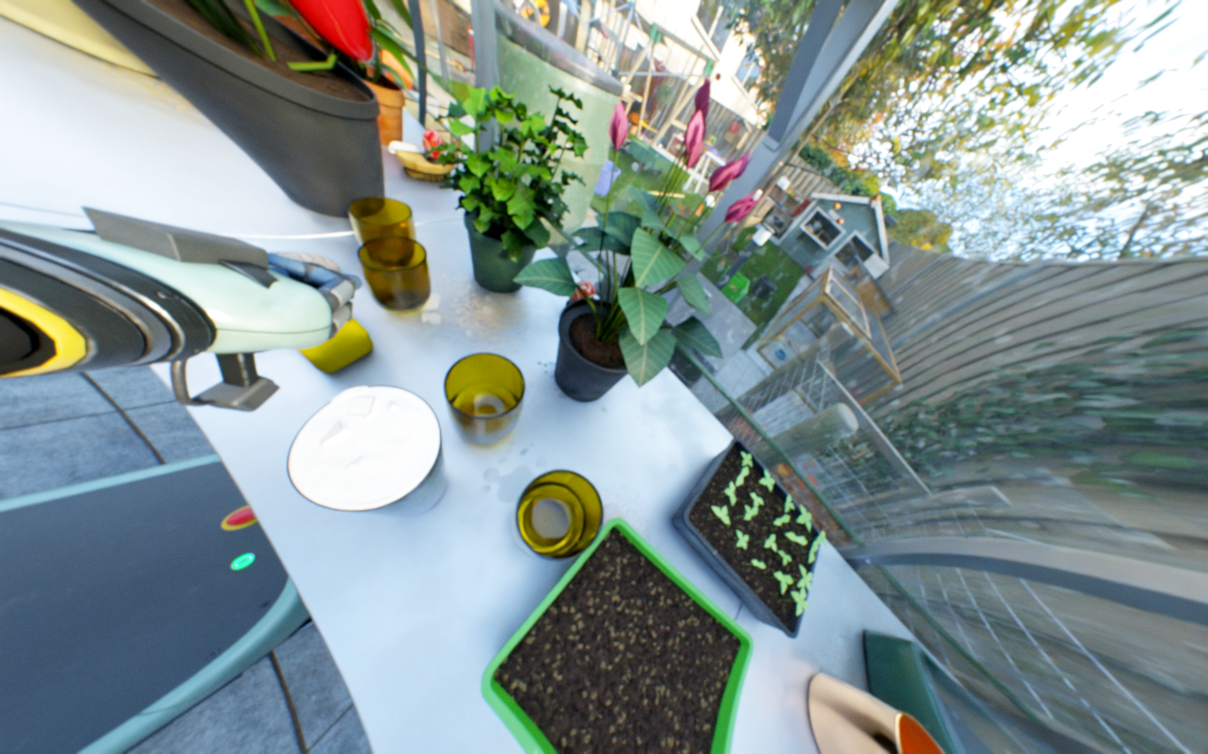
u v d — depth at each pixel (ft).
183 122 1.126
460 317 1.216
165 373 0.671
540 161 0.980
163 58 0.806
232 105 0.853
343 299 0.610
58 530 1.456
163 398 2.284
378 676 0.544
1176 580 0.826
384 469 0.475
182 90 0.861
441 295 1.232
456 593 0.694
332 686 1.838
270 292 0.451
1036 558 0.934
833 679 0.925
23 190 0.807
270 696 1.760
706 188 16.616
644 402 1.426
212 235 0.425
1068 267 4.999
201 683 1.349
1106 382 3.098
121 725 1.284
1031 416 3.176
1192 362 3.077
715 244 1.240
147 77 1.185
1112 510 2.493
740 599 1.026
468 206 0.907
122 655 1.339
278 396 0.732
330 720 1.784
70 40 1.111
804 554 1.172
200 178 1.010
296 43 1.032
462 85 11.060
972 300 6.130
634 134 22.142
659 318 0.744
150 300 0.351
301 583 0.568
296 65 0.940
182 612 1.408
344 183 1.088
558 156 2.420
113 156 0.941
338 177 1.058
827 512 3.585
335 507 0.408
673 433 1.397
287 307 0.463
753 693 0.847
